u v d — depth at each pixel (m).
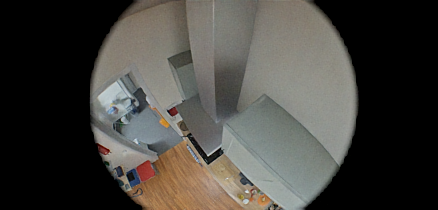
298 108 0.449
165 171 1.764
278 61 0.423
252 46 0.493
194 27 0.383
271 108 0.530
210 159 1.300
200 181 1.731
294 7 0.210
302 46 0.291
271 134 0.433
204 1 0.243
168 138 2.305
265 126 0.460
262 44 0.439
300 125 0.460
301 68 0.346
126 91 2.269
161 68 0.899
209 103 0.746
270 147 0.393
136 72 0.711
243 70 0.618
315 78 0.309
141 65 0.720
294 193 0.242
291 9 0.226
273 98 0.565
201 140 0.781
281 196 0.381
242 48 0.472
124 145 0.994
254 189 0.971
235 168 1.233
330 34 0.163
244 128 0.452
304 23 0.226
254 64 0.552
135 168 1.477
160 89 1.043
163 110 1.254
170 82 1.087
